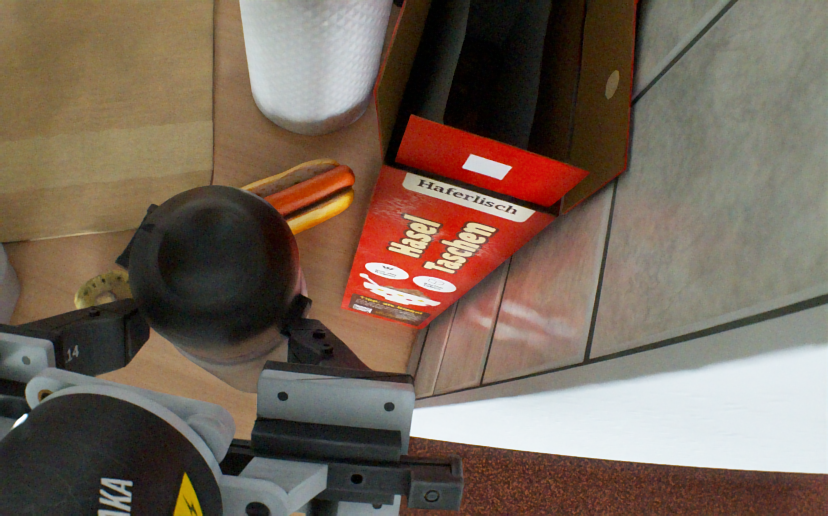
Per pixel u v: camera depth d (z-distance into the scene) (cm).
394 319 42.1
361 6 32.9
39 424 10.2
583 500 129.9
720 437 15.9
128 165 42.3
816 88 8.8
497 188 19.5
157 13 46.9
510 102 29.6
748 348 8.6
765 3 11.1
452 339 33.4
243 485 12.5
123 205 41.3
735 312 9.5
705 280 10.8
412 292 33.7
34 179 40.4
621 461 134.7
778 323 8.1
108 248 40.5
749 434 14.3
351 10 32.6
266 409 14.8
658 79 16.2
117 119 43.3
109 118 43.1
